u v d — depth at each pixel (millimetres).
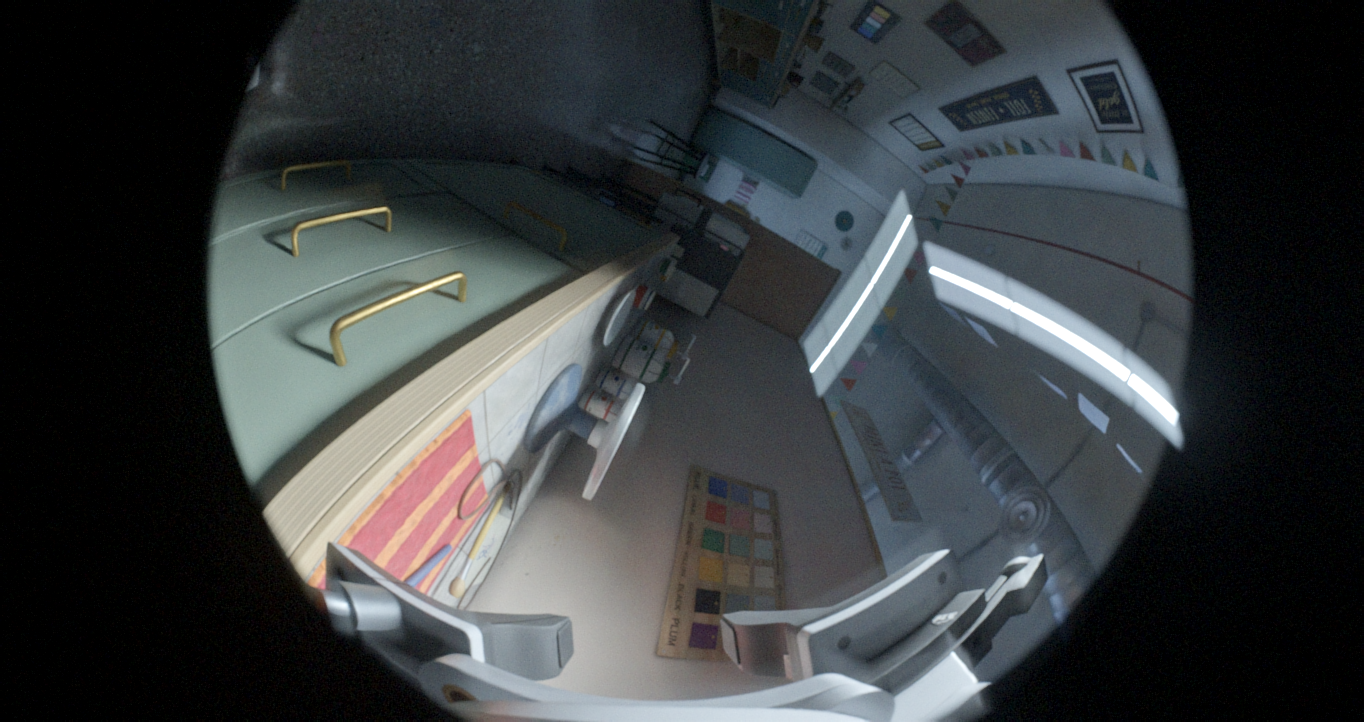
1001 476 766
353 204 206
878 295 3686
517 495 339
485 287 283
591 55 1034
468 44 454
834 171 3844
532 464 378
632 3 973
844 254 4603
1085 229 723
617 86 1427
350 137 255
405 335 158
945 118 1766
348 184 217
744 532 629
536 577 305
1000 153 1454
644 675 171
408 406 104
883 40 1415
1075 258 829
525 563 322
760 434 1118
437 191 400
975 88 1138
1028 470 630
